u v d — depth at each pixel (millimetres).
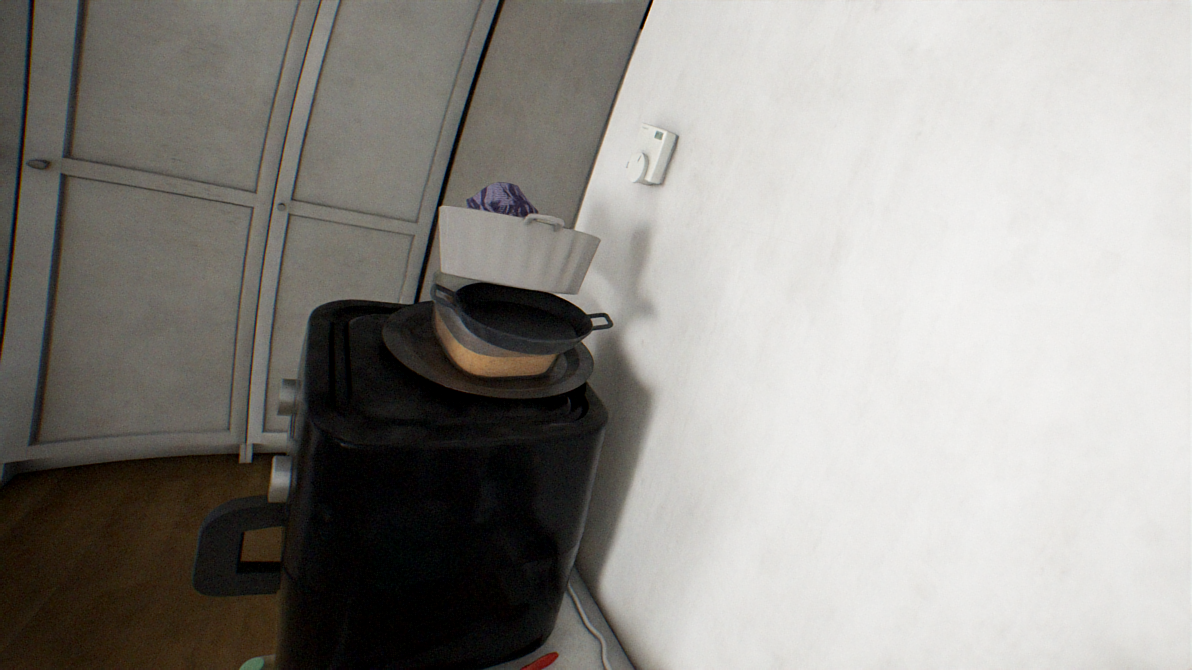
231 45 1144
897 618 396
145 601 1012
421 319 572
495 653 511
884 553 416
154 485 1253
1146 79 336
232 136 1213
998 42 420
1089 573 311
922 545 395
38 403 1100
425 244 1700
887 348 449
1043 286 368
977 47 433
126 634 954
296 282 1450
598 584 700
